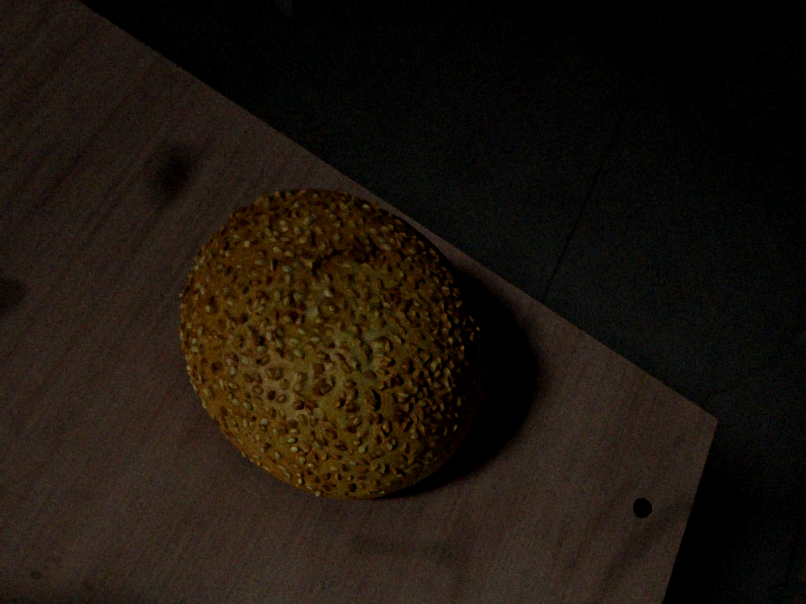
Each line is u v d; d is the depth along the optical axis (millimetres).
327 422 97
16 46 113
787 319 1387
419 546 131
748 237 1371
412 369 100
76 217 113
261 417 97
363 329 95
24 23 114
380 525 128
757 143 1427
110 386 111
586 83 1237
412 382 100
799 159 1433
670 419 164
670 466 162
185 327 99
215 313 93
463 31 1132
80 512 107
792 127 1373
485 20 1156
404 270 100
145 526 111
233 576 115
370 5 1060
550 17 1222
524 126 1160
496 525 139
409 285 100
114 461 110
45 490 105
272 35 980
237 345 93
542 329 151
